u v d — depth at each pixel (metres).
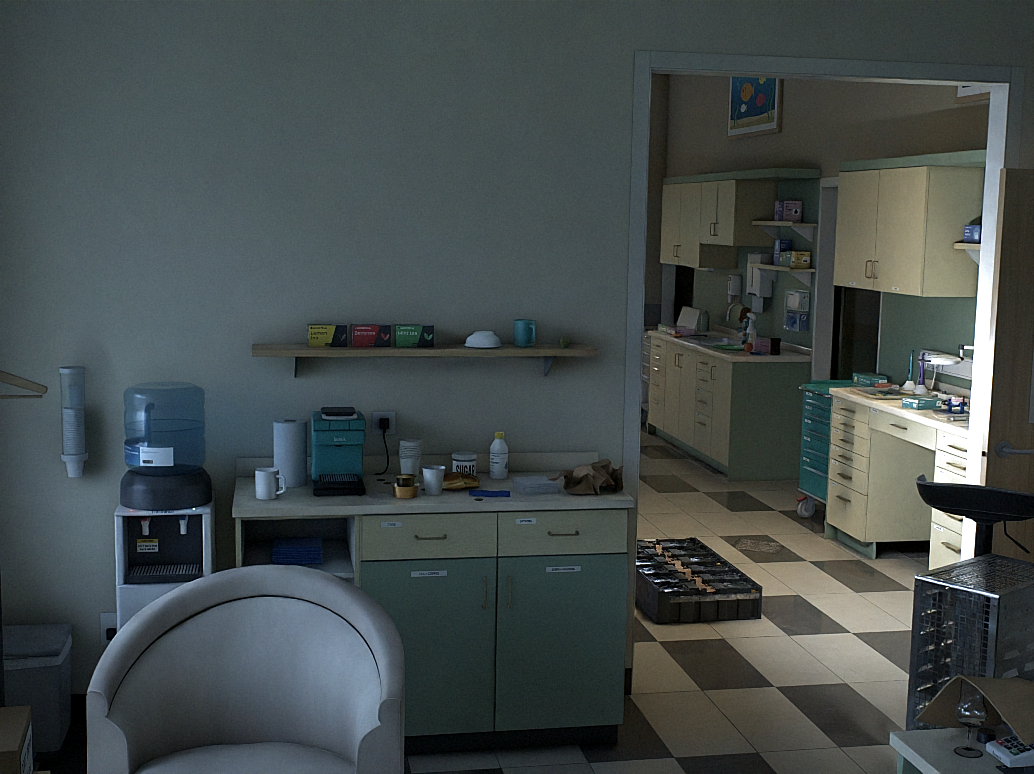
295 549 4.435
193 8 4.480
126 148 4.500
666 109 12.697
